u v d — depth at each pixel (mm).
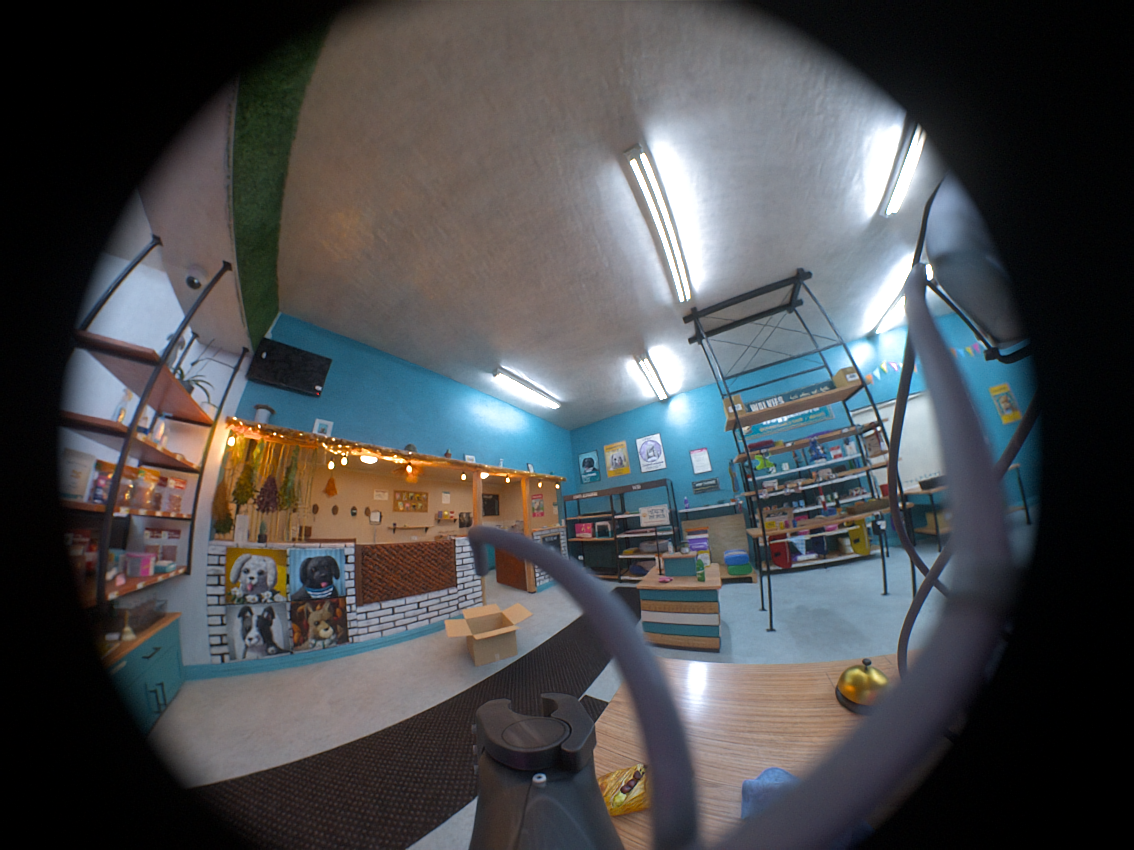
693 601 1521
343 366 1937
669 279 1798
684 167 868
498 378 3131
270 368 1287
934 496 968
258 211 496
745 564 2478
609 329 2481
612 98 546
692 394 3933
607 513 4137
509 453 3790
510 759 68
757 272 1555
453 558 2582
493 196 1087
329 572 1490
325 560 1492
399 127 561
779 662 943
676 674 335
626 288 1929
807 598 1516
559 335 2542
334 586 1487
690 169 872
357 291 1528
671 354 2943
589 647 1771
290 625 1103
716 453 3533
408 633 1876
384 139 593
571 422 5139
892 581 998
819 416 2496
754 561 2846
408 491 4642
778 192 831
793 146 510
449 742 750
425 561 2304
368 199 885
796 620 1284
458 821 350
